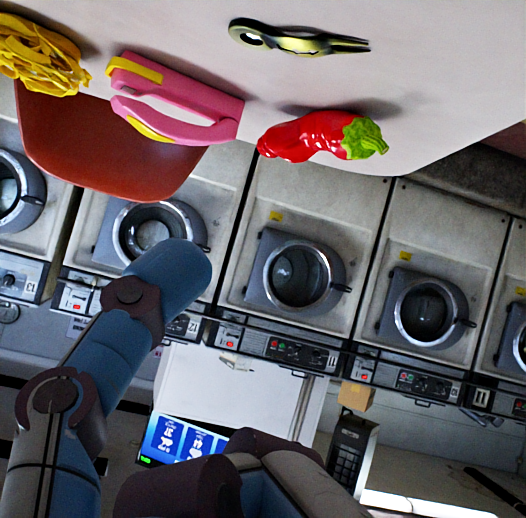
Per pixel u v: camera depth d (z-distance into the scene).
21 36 0.391
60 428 0.112
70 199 2.282
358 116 0.383
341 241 2.556
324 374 2.537
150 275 0.147
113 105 0.424
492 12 0.229
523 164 2.607
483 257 2.716
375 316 2.606
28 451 0.109
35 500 0.101
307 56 0.305
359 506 0.088
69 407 0.116
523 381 2.790
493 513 6.826
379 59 0.303
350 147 0.377
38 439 0.110
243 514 0.089
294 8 0.272
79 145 0.909
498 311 2.759
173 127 0.421
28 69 0.419
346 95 0.371
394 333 2.593
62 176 0.925
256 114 0.477
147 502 0.083
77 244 2.278
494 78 0.287
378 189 2.577
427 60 0.288
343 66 0.325
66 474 0.106
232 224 2.422
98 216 2.304
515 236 2.754
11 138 2.218
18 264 2.229
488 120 0.346
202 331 2.401
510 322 2.735
